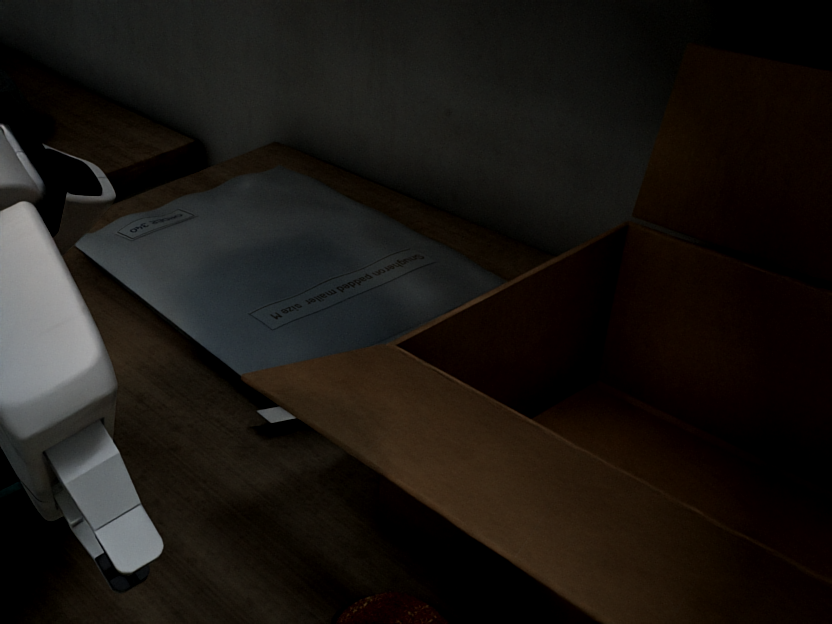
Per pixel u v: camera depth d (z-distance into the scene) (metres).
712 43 0.721
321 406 0.496
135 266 0.870
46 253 0.324
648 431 0.680
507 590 0.575
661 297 0.656
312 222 0.890
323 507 0.658
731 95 0.594
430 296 0.792
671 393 0.679
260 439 0.717
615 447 0.670
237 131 1.188
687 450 0.662
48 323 0.316
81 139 1.270
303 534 0.641
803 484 0.630
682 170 0.625
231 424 0.734
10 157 0.412
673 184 0.631
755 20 0.694
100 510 0.349
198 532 0.650
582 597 0.387
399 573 0.608
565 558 0.408
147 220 0.922
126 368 0.801
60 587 0.624
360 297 0.791
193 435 0.728
